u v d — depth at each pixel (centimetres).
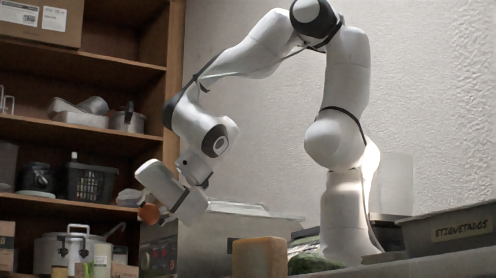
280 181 324.2
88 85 450.4
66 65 418.0
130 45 469.2
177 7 437.3
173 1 436.8
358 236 175.5
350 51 185.3
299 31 188.6
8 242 354.5
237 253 167.2
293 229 276.8
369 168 184.8
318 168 300.8
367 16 285.7
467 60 235.9
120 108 457.3
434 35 251.2
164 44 434.1
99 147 431.6
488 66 227.4
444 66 245.0
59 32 394.6
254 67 194.9
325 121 177.0
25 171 381.1
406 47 263.3
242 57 195.6
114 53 462.9
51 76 435.5
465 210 104.5
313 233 231.0
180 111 198.6
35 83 434.5
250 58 194.7
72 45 396.7
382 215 201.4
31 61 411.7
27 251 411.6
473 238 103.0
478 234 101.9
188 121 197.2
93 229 433.1
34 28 388.0
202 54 411.0
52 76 435.5
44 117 433.0
